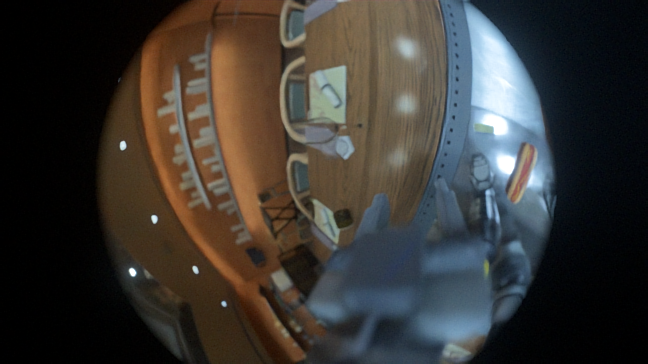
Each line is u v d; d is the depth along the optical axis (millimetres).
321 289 73
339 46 402
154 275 598
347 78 443
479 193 258
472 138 242
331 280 76
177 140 1422
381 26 233
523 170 127
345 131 545
